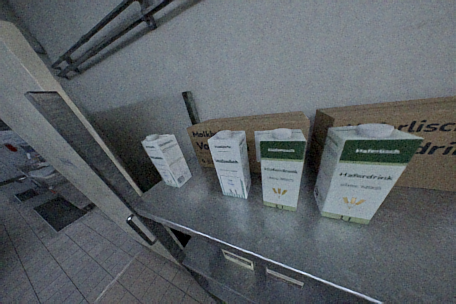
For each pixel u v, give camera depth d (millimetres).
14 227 2219
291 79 413
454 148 218
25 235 2006
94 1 526
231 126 361
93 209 2348
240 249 214
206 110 598
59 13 626
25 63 296
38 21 709
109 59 659
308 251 196
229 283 452
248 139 359
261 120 356
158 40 510
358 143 159
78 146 252
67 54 698
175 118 701
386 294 147
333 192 208
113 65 670
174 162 378
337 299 382
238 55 434
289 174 217
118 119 922
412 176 262
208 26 423
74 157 539
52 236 1906
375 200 189
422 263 165
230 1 371
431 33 277
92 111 1002
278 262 189
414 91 328
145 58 576
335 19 316
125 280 1254
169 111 690
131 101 765
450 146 218
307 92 415
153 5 411
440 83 307
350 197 201
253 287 433
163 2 398
